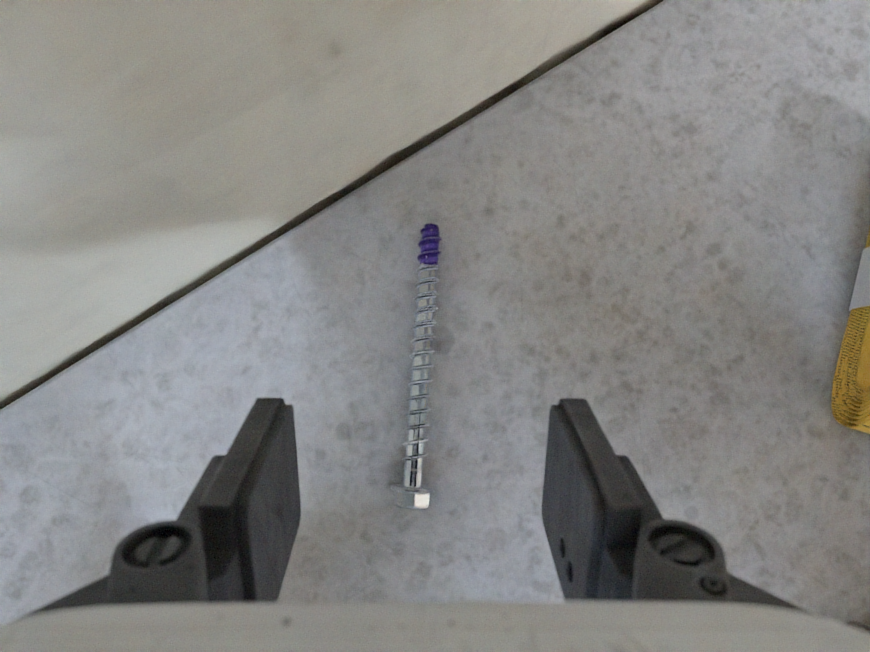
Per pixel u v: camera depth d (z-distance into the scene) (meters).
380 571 0.191
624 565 0.097
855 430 0.198
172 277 0.192
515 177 0.205
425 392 0.189
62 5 0.086
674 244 0.203
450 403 0.197
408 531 0.193
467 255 0.202
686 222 0.204
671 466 0.196
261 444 0.115
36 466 0.192
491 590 0.191
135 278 0.177
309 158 0.174
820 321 0.202
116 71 0.103
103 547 0.190
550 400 0.197
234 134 0.141
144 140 0.124
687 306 0.201
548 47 0.202
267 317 0.198
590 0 0.188
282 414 0.127
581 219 0.204
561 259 0.202
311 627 0.059
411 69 0.162
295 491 0.136
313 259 0.201
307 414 0.196
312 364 0.197
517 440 0.196
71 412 0.194
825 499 0.196
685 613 0.062
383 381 0.197
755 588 0.092
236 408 0.195
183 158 0.137
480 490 0.194
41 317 0.165
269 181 0.172
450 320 0.199
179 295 0.208
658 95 0.209
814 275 0.203
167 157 0.133
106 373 0.196
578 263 0.202
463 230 0.203
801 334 0.201
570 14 0.189
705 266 0.203
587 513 0.104
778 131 0.208
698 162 0.206
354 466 0.194
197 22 0.104
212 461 0.123
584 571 0.105
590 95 0.208
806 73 0.210
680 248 0.203
